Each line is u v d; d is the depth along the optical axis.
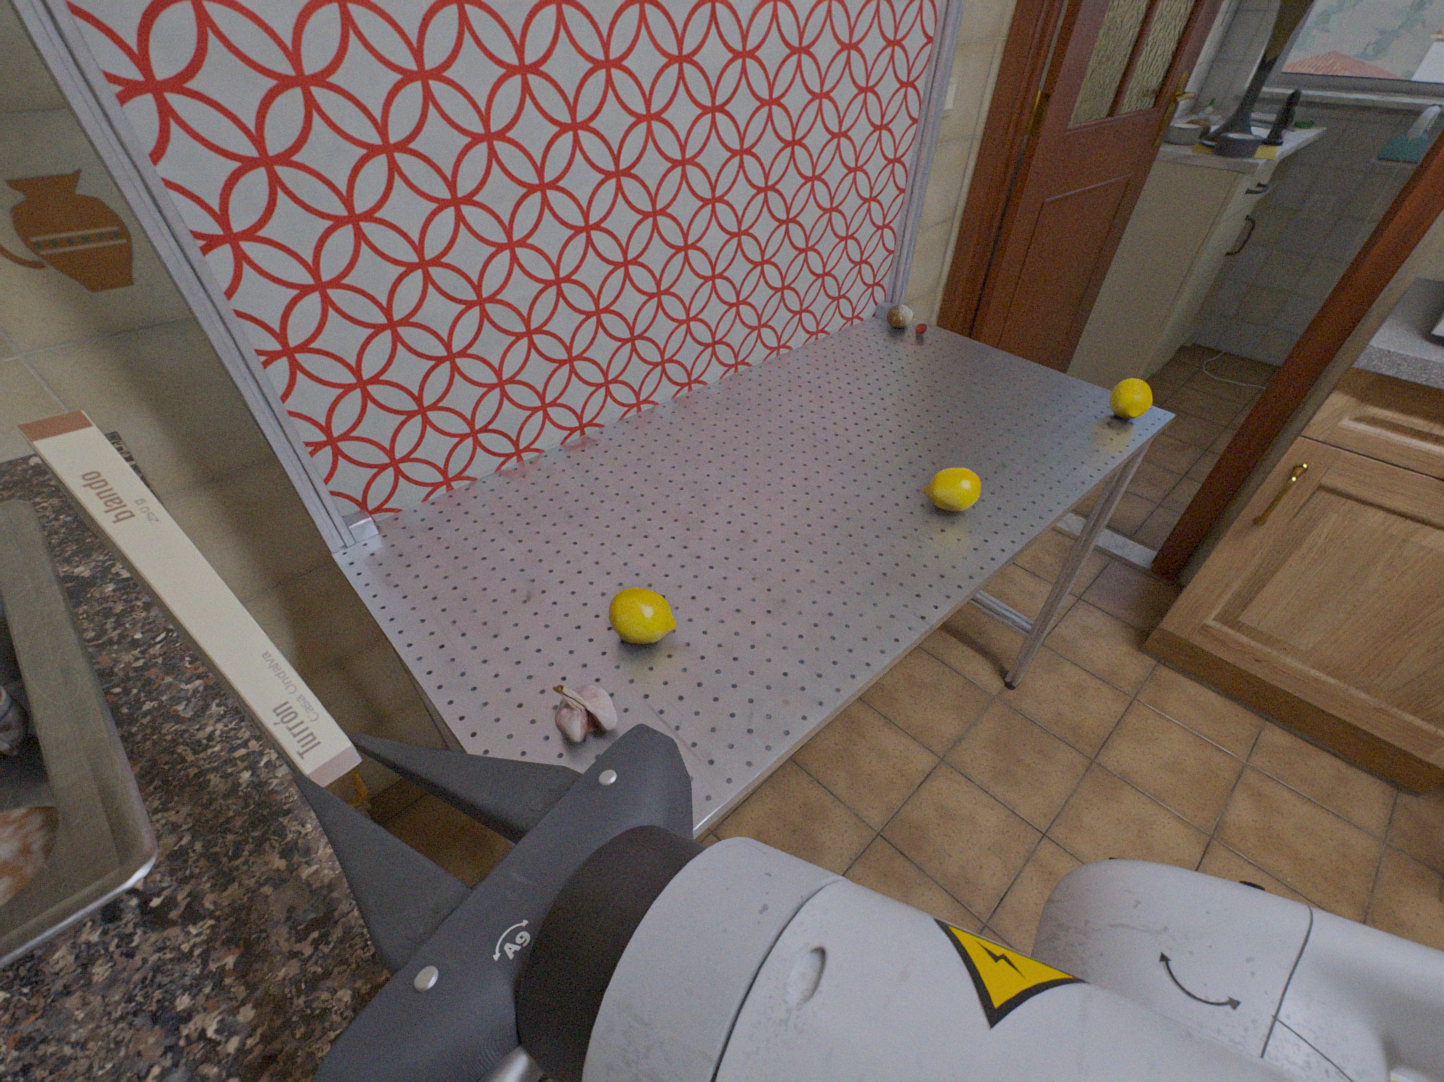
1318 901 1.271
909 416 1.073
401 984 0.159
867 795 1.408
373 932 0.184
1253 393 2.810
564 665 0.679
